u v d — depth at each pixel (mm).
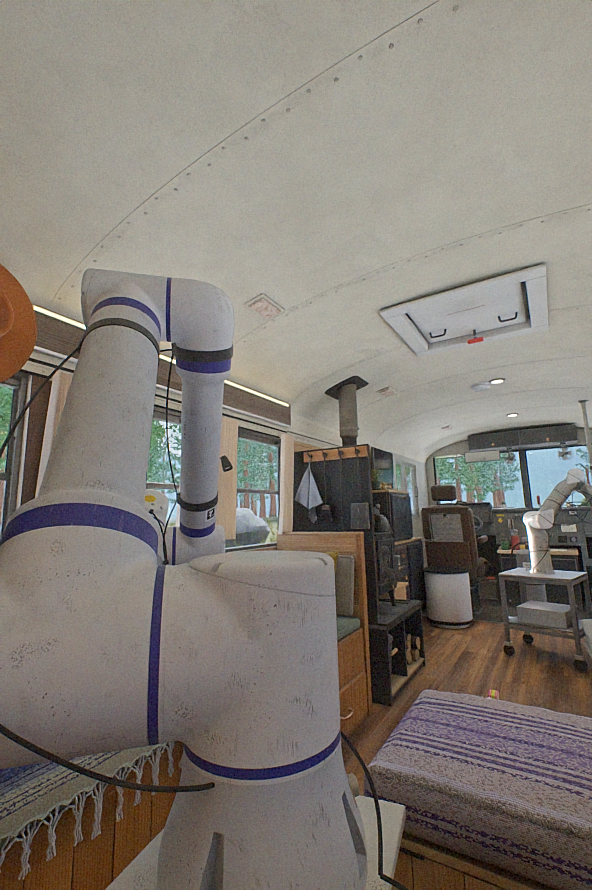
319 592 402
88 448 487
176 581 396
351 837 373
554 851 682
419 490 5246
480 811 749
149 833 983
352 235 1455
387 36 853
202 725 360
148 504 1078
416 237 1483
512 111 1012
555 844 684
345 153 1128
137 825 959
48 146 1017
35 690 319
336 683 412
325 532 2304
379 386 2997
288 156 1127
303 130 1056
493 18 821
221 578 386
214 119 1010
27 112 939
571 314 2049
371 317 2041
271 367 2316
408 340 2286
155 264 1448
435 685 2391
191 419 872
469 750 899
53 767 833
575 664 2565
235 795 349
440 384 3153
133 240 1334
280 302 1805
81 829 854
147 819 983
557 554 4149
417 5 802
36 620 341
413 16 818
